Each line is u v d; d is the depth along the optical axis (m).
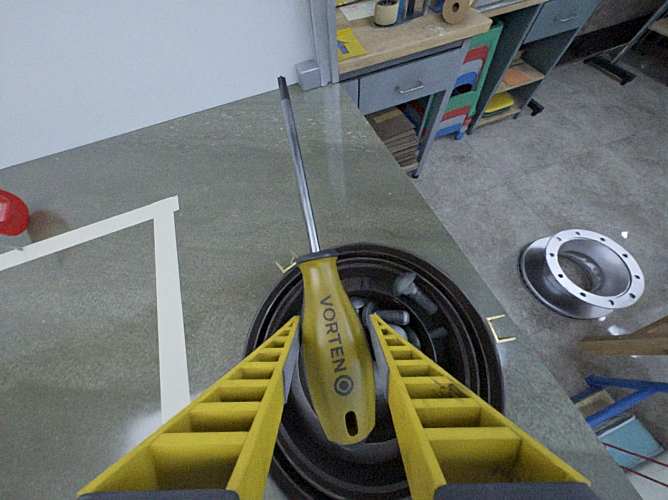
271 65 0.446
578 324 1.084
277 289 0.222
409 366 0.088
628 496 0.195
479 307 0.269
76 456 0.228
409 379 0.080
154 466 0.059
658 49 1.995
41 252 0.336
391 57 0.773
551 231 1.300
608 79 1.856
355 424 0.114
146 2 0.326
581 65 1.957
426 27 0.799
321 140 0.408
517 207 1.382
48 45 0.325
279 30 0.406
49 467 0.226
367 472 0.198
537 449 0.055
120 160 0.414
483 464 0.060
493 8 1.008
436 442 0.058
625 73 1.774
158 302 0.293
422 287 0.241
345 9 0.893
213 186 0.374
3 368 0.269
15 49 0.317
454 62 0.897
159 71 0.392
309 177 0.371
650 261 1.195
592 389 0.851
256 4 0.369
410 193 0.346
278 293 0.229
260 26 0.393
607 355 1.023
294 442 0.193
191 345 0.268
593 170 1.470
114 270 0.317
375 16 0.808
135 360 0.264
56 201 0.379
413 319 0.230
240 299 0.289
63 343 0.277
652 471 0.654
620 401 0.685
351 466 0.205
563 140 1.596
